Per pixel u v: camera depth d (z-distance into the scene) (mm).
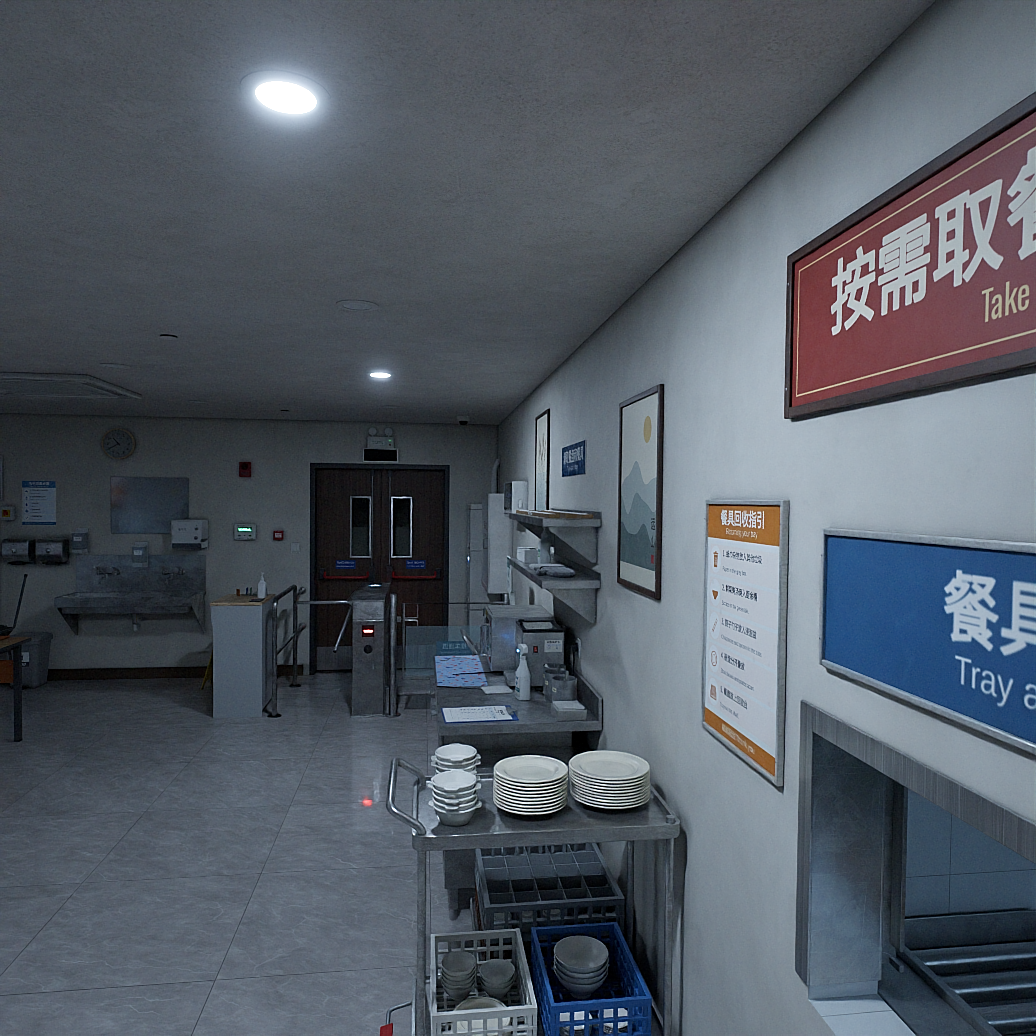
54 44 1285
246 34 1252
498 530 6422
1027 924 1770
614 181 1814
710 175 1775
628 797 2255
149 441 7302
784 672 1604
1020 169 972
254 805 4360
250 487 7440
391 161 1719
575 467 3805
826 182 1458
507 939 2622
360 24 1222
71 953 2935
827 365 1433
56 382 4890
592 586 3272
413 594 7834
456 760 2320
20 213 2060
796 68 1333
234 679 6087
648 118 1513
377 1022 2567
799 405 1524
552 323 3281
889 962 1576
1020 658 967
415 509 7811
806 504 1525
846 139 1390
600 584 3279
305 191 1892
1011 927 1764
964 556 1068
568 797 2389
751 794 1770
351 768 4972
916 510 1186
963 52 1089
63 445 7200
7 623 7180
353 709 6126
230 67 1349
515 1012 2141
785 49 1278
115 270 2574
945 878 1815
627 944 2591
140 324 3382
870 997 1513
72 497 7224
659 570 2442
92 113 1516
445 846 2070
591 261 2423
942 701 1111
